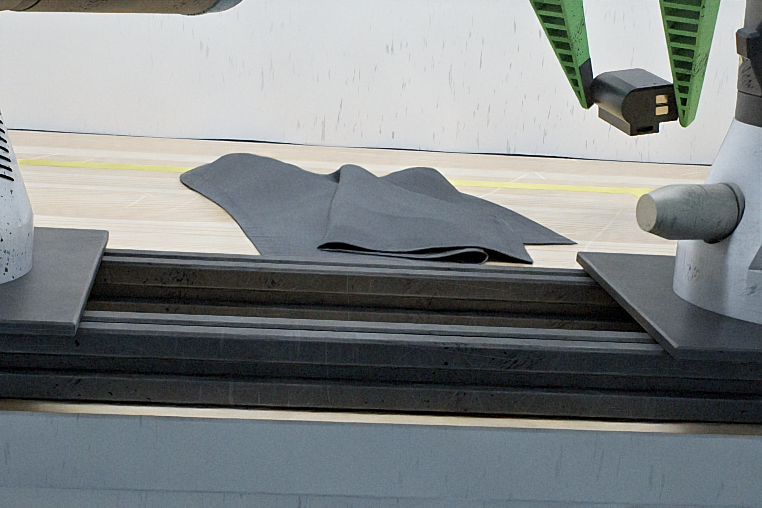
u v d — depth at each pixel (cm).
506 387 63.6
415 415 63.2
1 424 60.5
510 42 137.9
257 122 137.4
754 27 67.1
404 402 63.2
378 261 77.1
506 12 137.3
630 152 140.2
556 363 63.4
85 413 60.9
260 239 95.1
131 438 61.2
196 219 100.5
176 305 74.0
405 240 95.5
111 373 61.9
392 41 136.5
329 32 135.1
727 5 138.9
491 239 97.7
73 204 102.8
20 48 133.7
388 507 63.8
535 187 122.1
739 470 63.8
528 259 94.1
